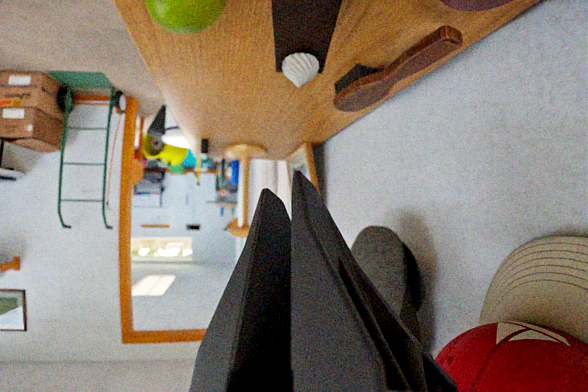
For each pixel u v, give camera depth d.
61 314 1.900
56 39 1.258
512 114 0.238
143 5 0.215
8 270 1.721
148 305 3.343
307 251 0.075
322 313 0.061
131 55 1.485
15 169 1.845
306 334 0.060
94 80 1.745
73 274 1.941
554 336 0.145
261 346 0.079
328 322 0.058
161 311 3.171
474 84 0.281
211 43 0.281
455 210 0.312
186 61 0.316
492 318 0.223
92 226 1.995
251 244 0.094
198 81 0.372
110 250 2.026
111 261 2.025
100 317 1.981
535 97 0.214
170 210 6.148
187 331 2.210
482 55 0.267
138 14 0.226
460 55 0.297
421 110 0.373
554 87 0.197
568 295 0.163
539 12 0.203
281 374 0.082
